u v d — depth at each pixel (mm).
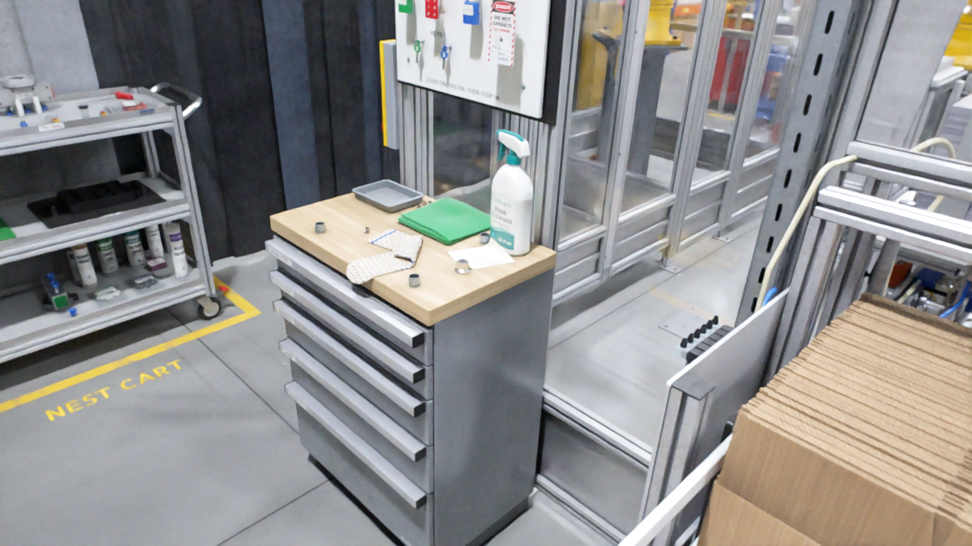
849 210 936
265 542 1827
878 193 1141
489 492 1741
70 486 1982
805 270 998
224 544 1817
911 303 1468
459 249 1544
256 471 2059
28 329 2359
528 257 1518
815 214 960
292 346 1813
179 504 1935
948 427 754
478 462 1647
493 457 1690
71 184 2609
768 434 749
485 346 1486
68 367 2496
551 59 1397
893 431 744
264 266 3265
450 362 1415
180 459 2094
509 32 1368
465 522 1709
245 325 2790
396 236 1586
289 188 3306
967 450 720
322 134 3369
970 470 699
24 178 2485
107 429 2205
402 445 1495
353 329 1498
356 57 3315
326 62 3229
